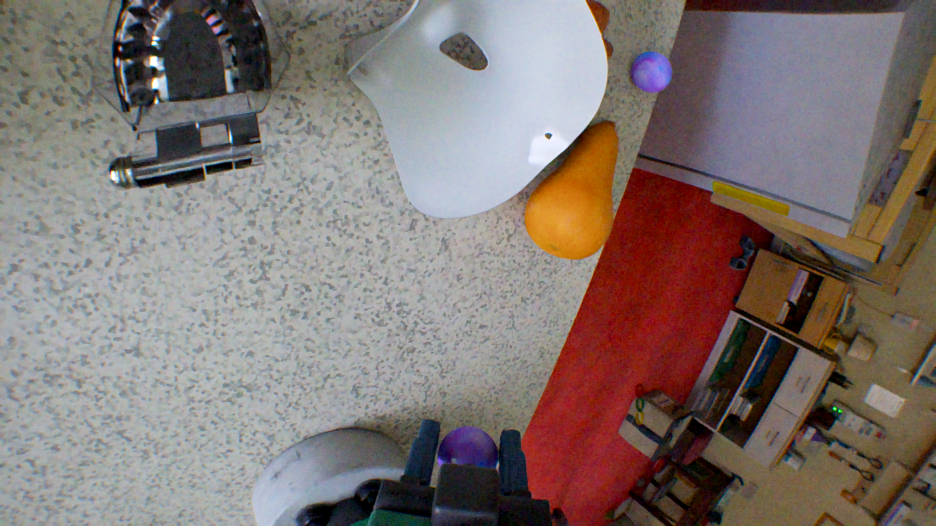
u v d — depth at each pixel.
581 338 1.840
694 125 0.930
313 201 0.246
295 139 0.227
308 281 0.263
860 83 0.569
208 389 0.247
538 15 0.229
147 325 0.211
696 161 0.990
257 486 0.287
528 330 0.404
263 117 0.212
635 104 0.373
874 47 0.525
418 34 0.211
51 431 0.193
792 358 2.765
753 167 0.858
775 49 0.659
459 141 0.272
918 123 0.929
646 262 1.921
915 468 2.061
